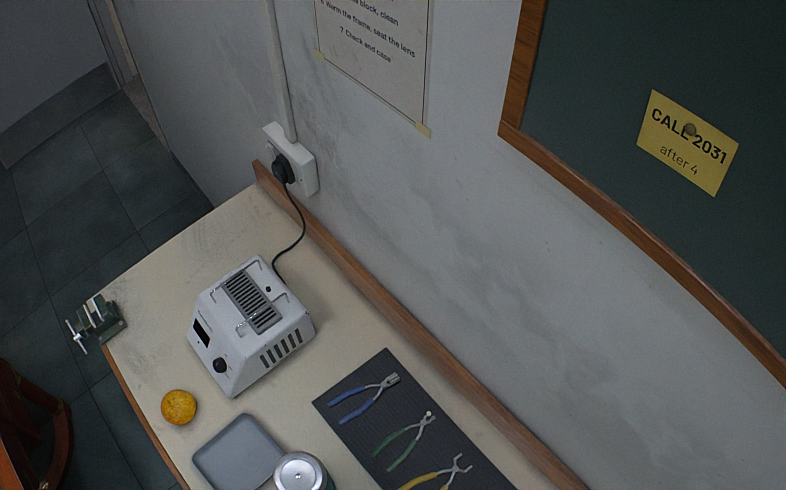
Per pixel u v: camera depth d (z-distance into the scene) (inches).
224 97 43.85
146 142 100.46
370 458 34.34
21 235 87.61
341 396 36.33
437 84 19.73
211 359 36.42
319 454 34.56
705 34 9.38
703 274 13.62
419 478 33.08
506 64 16.12
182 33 43.31
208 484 32.98
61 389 70.48
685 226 13.32
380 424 35.71
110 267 83.44
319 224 41.89
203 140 62.14
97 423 67.91
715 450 17.73
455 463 33.62
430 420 35.44
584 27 12.21
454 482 33.34
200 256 43.52
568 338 22.88
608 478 27.50
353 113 26.70
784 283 11.03
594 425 25.39
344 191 34.16
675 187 12.88
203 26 37.42
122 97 109.82
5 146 94.20
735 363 14.67
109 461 64.77
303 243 44.22
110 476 63.49
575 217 17.95
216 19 34.23
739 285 12.56
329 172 34.29
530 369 27.79
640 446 22.66
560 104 14.74
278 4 25.65
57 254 84.99
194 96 53.06
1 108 87.52
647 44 10.94
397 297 38.12
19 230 88.33
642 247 15.05
